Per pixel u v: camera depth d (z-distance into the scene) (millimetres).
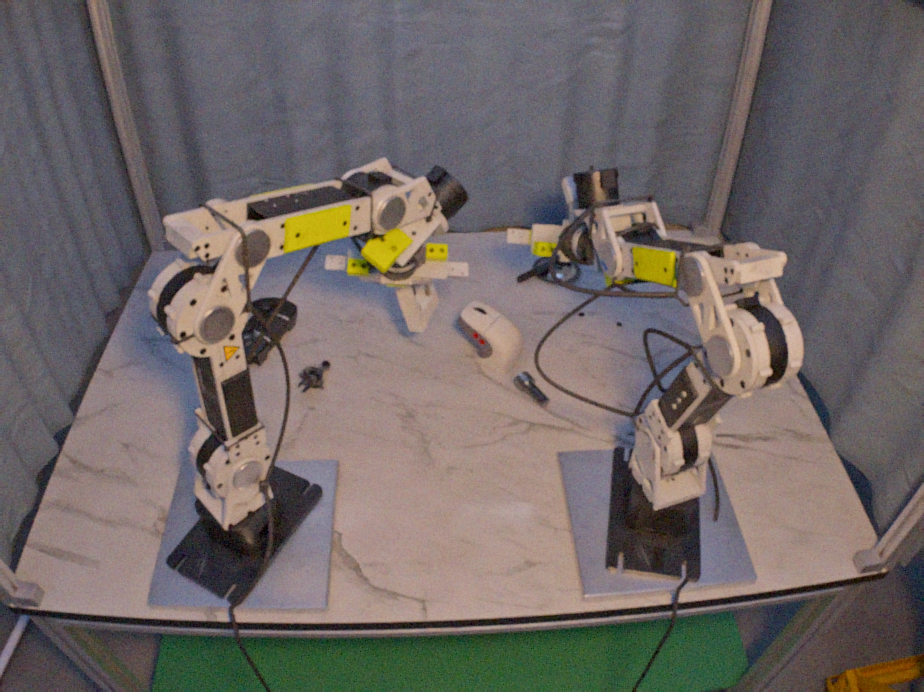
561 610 852
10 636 1500
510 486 1002
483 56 1251
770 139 1259
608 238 847
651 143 1384
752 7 1180
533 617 852
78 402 1868
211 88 1261
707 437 824
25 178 963
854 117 985
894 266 911
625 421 1098
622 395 1141
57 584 848
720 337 646
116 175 1288
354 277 1381
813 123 1113
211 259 716
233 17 1186
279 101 1302
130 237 1372
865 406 967
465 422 1095
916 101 814
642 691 1279
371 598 863
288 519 920
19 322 928
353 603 857
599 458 1018
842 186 1034
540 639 1372
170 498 971
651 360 853
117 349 1214
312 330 1259
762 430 1080
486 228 1513
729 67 1290
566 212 1517
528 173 1439
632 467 898
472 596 868
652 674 1306
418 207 854
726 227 1514
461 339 1243
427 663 1331
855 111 980
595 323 1280
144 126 1306
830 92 1047
